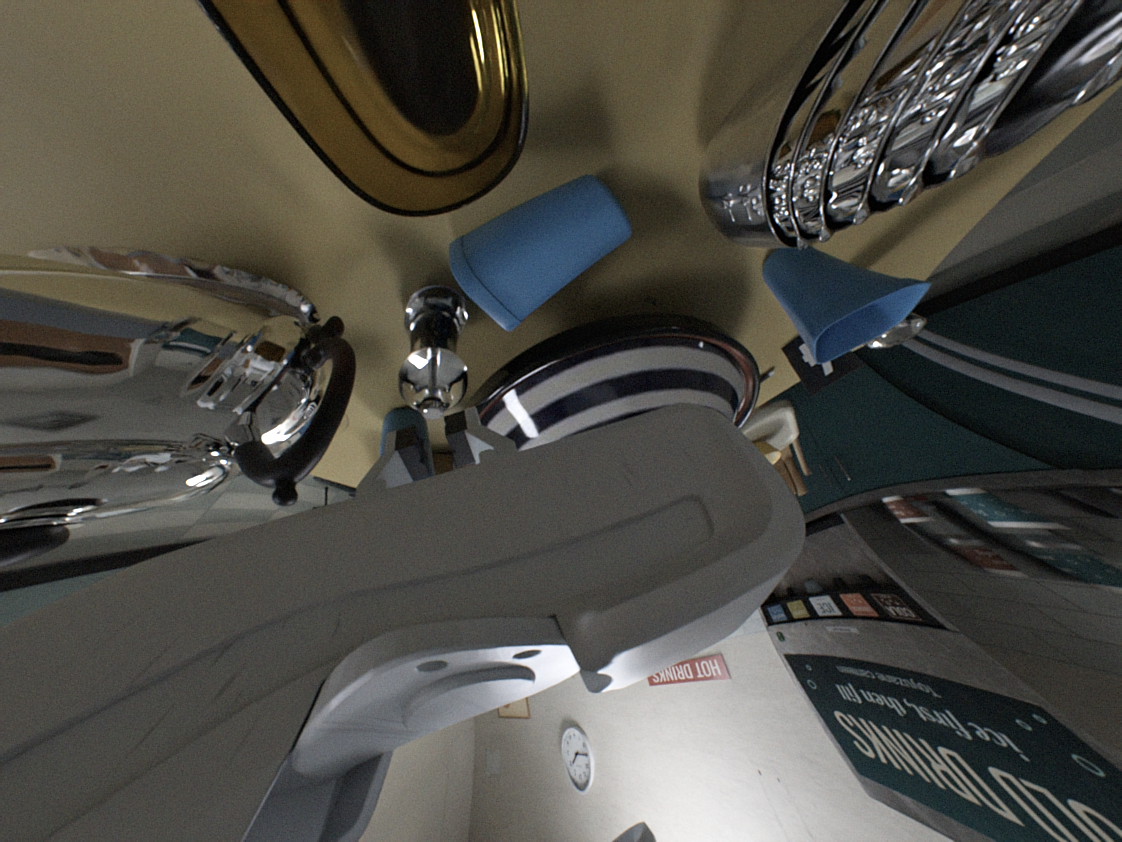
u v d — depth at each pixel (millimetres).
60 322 130
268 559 84
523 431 266
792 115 131
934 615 1232
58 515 141
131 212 169
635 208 215
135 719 66
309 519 95
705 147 182
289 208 166
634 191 202
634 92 155
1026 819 1147
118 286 143
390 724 65
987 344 1402
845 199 133
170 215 168
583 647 60
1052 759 1139
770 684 1770
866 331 236
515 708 2755
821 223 143
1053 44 111
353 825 68
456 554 84
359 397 317
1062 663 1451
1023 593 1496
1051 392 934
